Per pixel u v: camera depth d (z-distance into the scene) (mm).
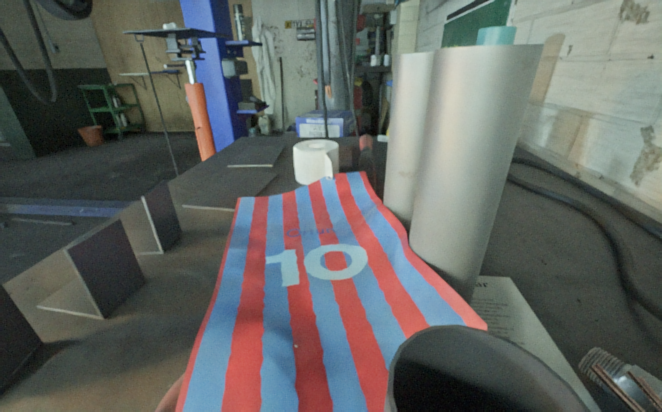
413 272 175
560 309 193
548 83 511
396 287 192
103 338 184
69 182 3040
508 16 647
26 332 171
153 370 163
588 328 179
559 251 250
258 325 175
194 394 134
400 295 185
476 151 132
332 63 1686
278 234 287
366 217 289
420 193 162
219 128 1854
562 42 478
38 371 165
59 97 4210
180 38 1235
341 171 452
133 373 162
